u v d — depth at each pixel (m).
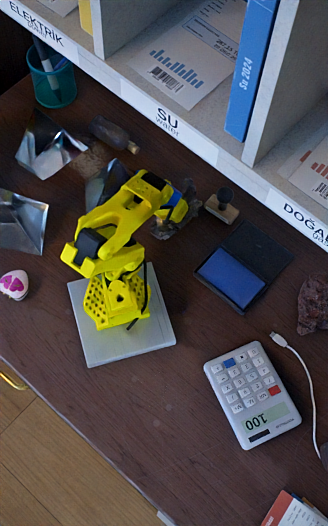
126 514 1.560
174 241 1.045
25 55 1.226
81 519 1.551
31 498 1.568
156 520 1.556
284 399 0.918
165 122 0.704
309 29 0.508
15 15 0.775
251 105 0.606
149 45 0.717
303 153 0.659
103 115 1.153
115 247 0.769
